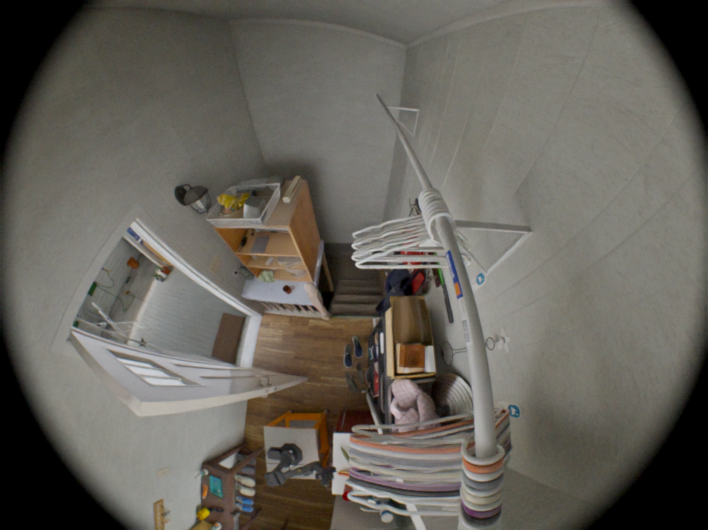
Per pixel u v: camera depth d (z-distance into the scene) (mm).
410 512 111
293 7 623
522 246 378
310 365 1932
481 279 558
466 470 114
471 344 217
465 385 516
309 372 1876
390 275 1511
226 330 2094
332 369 1916
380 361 1120
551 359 231
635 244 94
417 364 638
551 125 233
